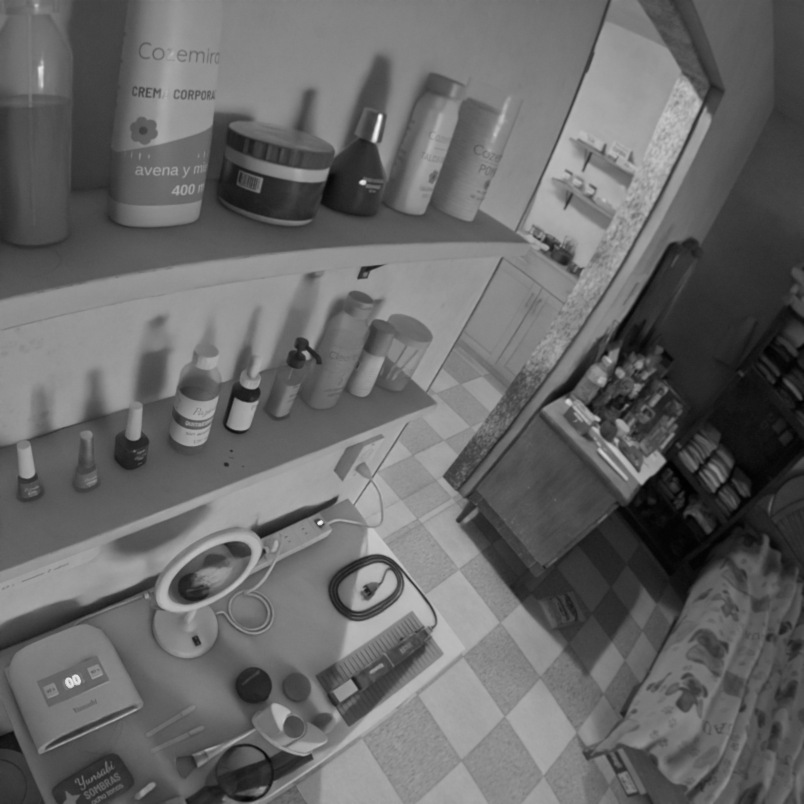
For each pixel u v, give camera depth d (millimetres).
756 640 1178
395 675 918
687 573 2023
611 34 1328
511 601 1876
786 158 819
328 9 297
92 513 504
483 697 1616
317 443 587
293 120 381
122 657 924
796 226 924
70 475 531
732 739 959
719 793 863
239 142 308
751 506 1455
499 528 1872
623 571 2006
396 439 1112
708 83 569
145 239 306
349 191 363
